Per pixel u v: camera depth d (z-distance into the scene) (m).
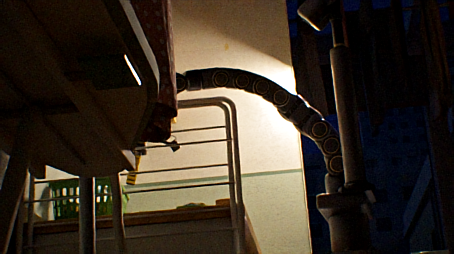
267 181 2.886
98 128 1.065
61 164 1.266
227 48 3.070
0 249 0.844
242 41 3.073
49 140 1.161
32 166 1.199
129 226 1.792
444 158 5.455
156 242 1.774
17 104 1.029
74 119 1.091
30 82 0.969
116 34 0.868
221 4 3.133
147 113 1.104
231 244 1.756
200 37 3.096
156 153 2.963
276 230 2.826
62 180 1.835
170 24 1.564
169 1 1.584
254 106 2.983
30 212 1.808
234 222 1.748
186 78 2.146
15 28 0.793
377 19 4.847
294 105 2.219
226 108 1.859
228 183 1.770
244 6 3.120
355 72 5.642
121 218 1.690
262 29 3.081
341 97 2.096
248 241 2.026
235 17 3.109
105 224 1.793
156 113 1.570
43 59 0.861
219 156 2.935
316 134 2.181
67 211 1.843
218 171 2.917
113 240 1.748
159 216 1.787
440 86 4.101
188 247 1.764
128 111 1.077
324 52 5.611
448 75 4.057
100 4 0.805
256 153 2.924
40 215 2.016
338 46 2.153
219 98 1.851
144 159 2.960
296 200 2.853
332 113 5.553
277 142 2.930
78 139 1.165
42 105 1.026
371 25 4.184
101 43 0.885
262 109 2.976
